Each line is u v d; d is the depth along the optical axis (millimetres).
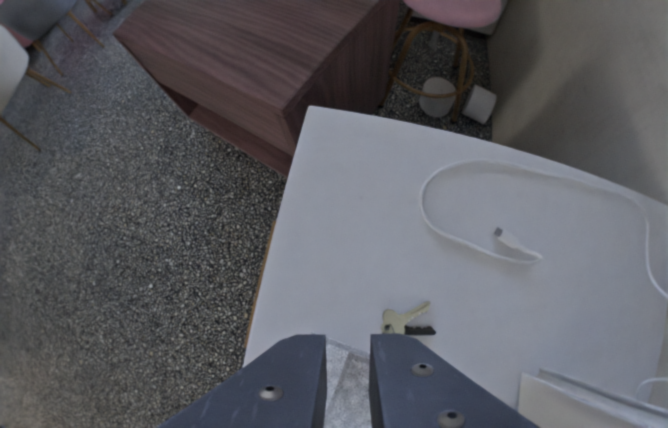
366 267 266
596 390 136
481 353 237
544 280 247
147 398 927
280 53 514
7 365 968
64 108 1350
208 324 994
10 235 1174
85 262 1088
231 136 1038
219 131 1048
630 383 198
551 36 617
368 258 268
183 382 942
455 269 259
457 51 1044
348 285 263
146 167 1171
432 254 264
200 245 1067
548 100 657
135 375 953
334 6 539
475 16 616
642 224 246
